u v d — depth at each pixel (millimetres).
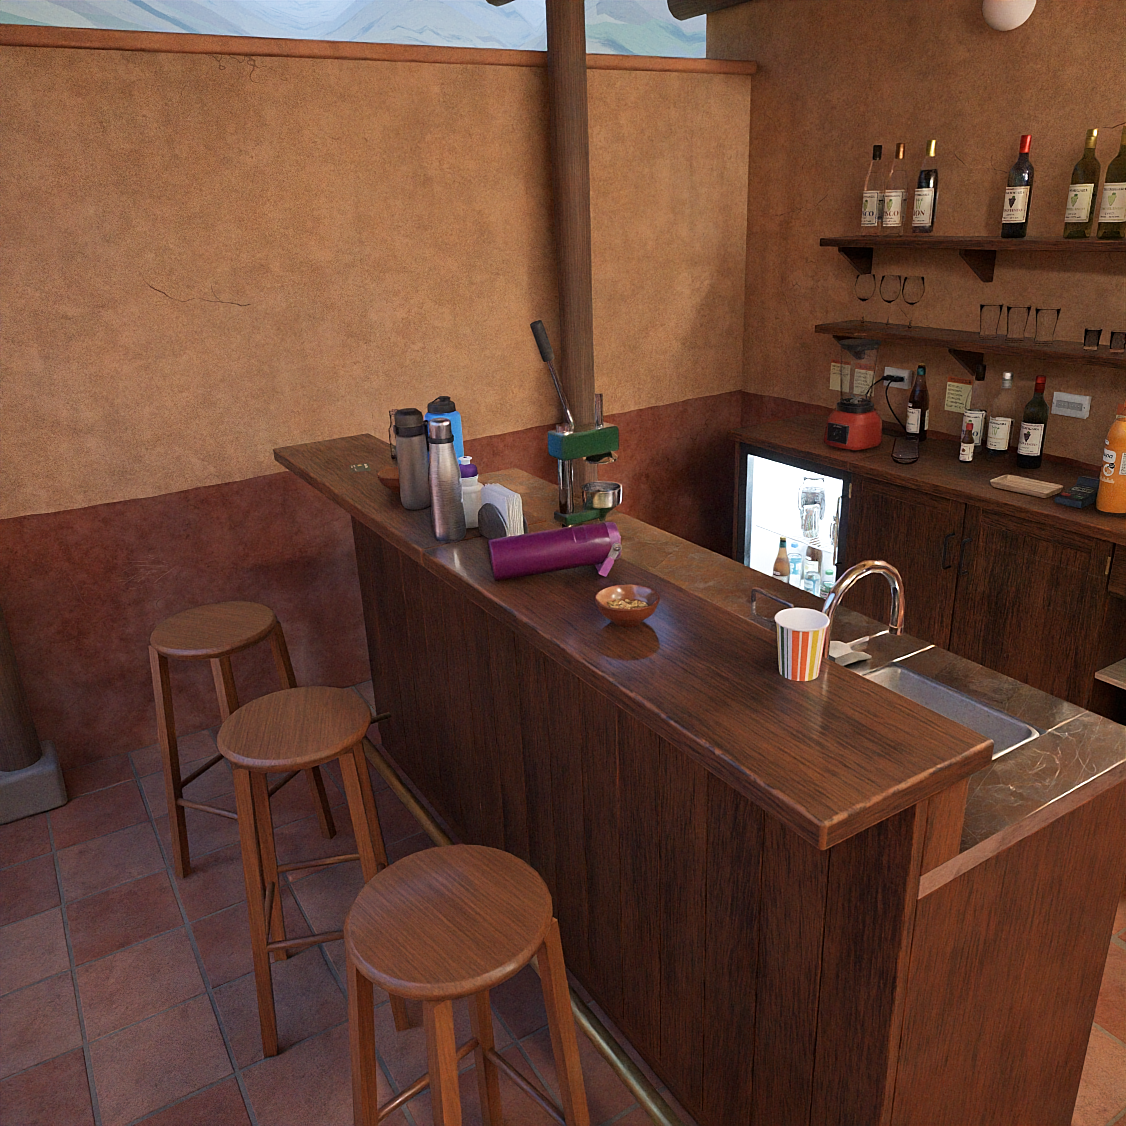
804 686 1353
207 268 3053
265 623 2517
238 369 3194
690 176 3925
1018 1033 1587
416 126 3273
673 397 4218
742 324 4306
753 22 3865
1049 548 2725
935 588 3105
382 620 2987
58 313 2870
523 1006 2237
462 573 1823
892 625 1533
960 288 3331
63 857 2832
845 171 3640
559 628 1570
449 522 1969
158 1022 2238
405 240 3368
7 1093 2073
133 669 3301
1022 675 2897
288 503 3422
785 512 3995
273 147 3052
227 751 1928
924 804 1216
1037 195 3025
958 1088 1524
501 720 2330
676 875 1768
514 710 2247
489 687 2349
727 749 1207
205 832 2918
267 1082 2071
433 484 1946
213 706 3496
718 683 1372
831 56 3577
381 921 1446
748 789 1163
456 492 1957
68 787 3182
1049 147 2959
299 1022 2221
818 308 3909
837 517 3375
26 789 2992
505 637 2196
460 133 3361
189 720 3463
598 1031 1895
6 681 2909
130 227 2904
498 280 3604
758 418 4364
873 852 1296
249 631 2473
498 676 2284
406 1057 2116
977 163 3174
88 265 2875
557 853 2219
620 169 3742
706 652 1466
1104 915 1635
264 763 1886
